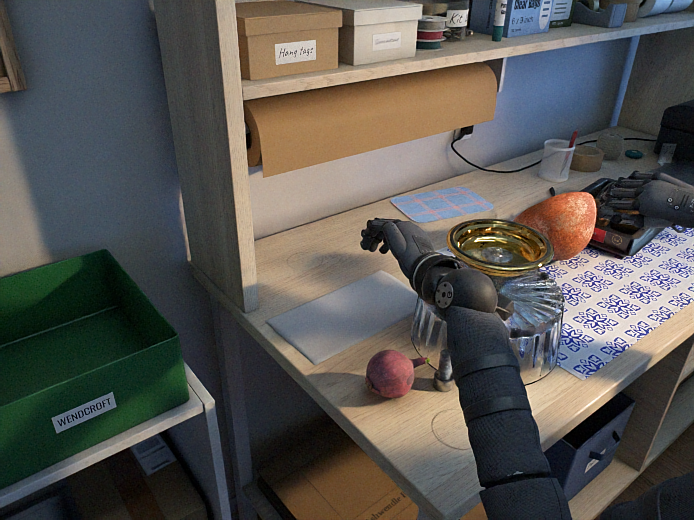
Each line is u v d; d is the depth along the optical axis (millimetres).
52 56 892
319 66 929
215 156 907
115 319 1054
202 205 1021
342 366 896
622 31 1391
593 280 1129
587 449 1357
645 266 1180
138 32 955
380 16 957
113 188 1040
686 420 1717
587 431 1604
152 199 1097
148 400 827
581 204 1101
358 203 1449
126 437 815
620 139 1700
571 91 1837
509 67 1594
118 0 917
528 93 1699
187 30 848
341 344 943
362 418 802
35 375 920
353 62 967
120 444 810
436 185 1541
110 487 1066
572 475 1374
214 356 1364
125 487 1065
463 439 771
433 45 1109
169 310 1228
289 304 1042
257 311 1021
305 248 1225
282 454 1490
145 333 980
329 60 936
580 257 1209
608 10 1393
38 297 988
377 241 866
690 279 1139
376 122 1079
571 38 1273
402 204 1424
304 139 991
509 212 1400
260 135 936
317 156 1023
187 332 1283
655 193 877
